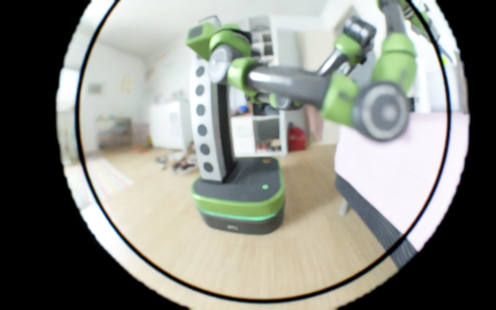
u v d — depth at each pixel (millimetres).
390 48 85
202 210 323
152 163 943
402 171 112
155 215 300
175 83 1866
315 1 1205
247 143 1275
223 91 548
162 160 925
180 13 1155
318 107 167
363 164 259
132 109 1726
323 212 401
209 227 321
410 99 154
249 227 302
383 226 99
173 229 266
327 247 203
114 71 1053
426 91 82
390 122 86
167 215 339
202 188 376
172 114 1552
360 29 145
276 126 1712
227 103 596
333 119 151
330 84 143
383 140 94
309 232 305
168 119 1461
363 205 216
